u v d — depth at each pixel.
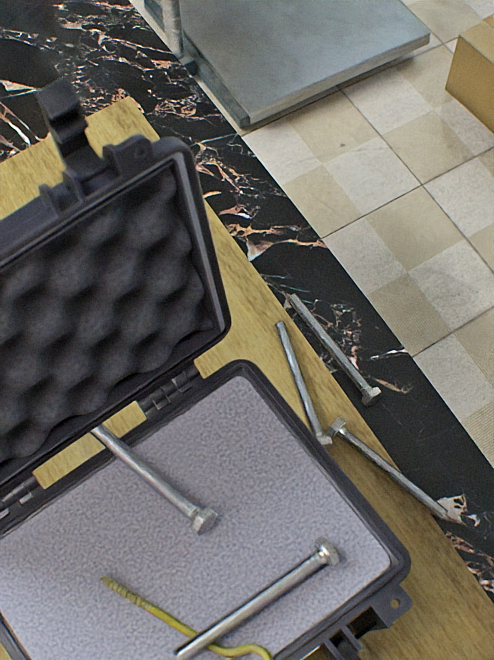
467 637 0.683
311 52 1.813
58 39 0.961
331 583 0.566
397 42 1.827
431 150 1.804
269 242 0.841
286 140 1.815
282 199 0.861
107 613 0.558
